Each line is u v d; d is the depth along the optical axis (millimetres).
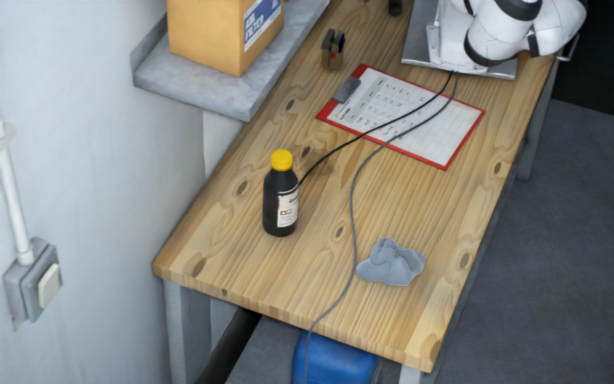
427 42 2724
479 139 2508
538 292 3338
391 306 2166
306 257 2245
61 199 1760
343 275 2216
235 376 2877
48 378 1923
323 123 2525
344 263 2238
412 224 2319
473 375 3120
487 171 2438
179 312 2317
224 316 2853
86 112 1751
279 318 2174
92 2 1659
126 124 1910
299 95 2588
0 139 1478
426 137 2498
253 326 3157
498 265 3406
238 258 2236
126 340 2230
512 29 2270
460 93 2616
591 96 3971
